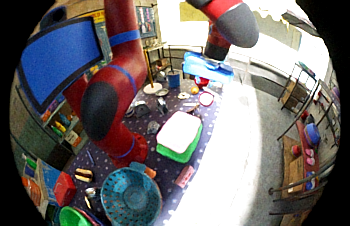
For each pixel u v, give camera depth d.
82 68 0.159
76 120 1.003
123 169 0.295
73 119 1.028
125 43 0.218
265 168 0.854
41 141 0.531
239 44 0.132
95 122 0.163
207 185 0.889
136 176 0.310
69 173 0.321
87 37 0.137
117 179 0.294
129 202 0.263
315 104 0.687
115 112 0.193
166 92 0.729
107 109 0.171
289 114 1.365
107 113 0.175
